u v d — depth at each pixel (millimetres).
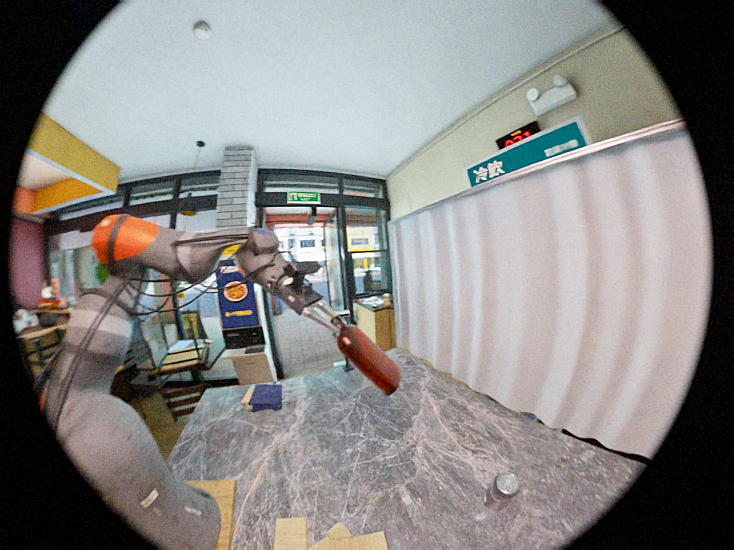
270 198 1717
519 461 179
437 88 864
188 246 275
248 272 377
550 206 320
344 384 747
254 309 1171
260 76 649
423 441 371
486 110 899
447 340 740
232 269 1112
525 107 623
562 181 266
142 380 609
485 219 536
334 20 391
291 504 167
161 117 564
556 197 296
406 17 371
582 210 228
